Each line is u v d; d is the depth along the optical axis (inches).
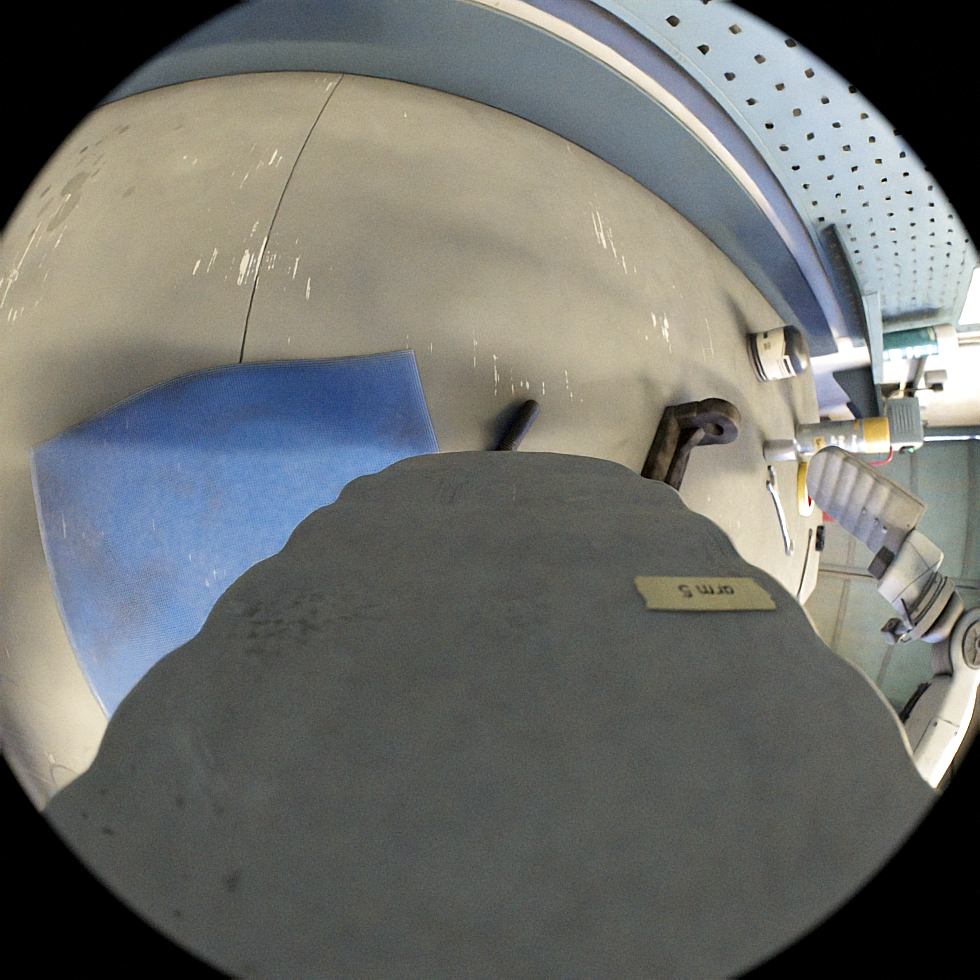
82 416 3.28
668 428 9.21
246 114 3.68
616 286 8.96
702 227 12.15
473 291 6.86
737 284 14.24
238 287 4.68
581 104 6.44
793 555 18.42
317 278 5.38
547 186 7.87
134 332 3.72
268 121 4.06
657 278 10.06
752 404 13.68
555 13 2.74
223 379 4.72
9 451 2.11
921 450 39.45
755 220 10.12
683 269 11.09
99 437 3.52
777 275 13.93
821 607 70.49
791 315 18.00
